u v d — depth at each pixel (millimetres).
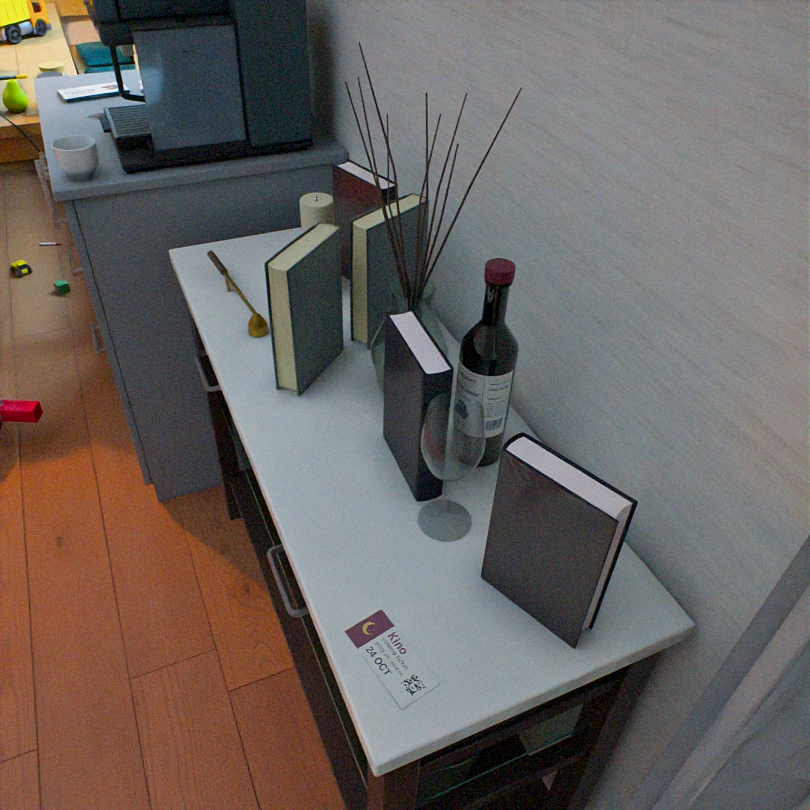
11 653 1611
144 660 1608
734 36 617
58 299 2711
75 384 2333
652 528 893
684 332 759
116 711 1518
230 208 1538
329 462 1005
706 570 819
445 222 1216
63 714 1510
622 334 854
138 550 1837
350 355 1197
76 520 1906
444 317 1315
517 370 1111
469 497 963
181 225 1516
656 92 713
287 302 1010
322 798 1399
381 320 1198
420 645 794
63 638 1643
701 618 848
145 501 1963
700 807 659
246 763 1445
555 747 1026
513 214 1012
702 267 714
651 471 867
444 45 1074
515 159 974
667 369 797
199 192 1489
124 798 1389
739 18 608
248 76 1410
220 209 1530
